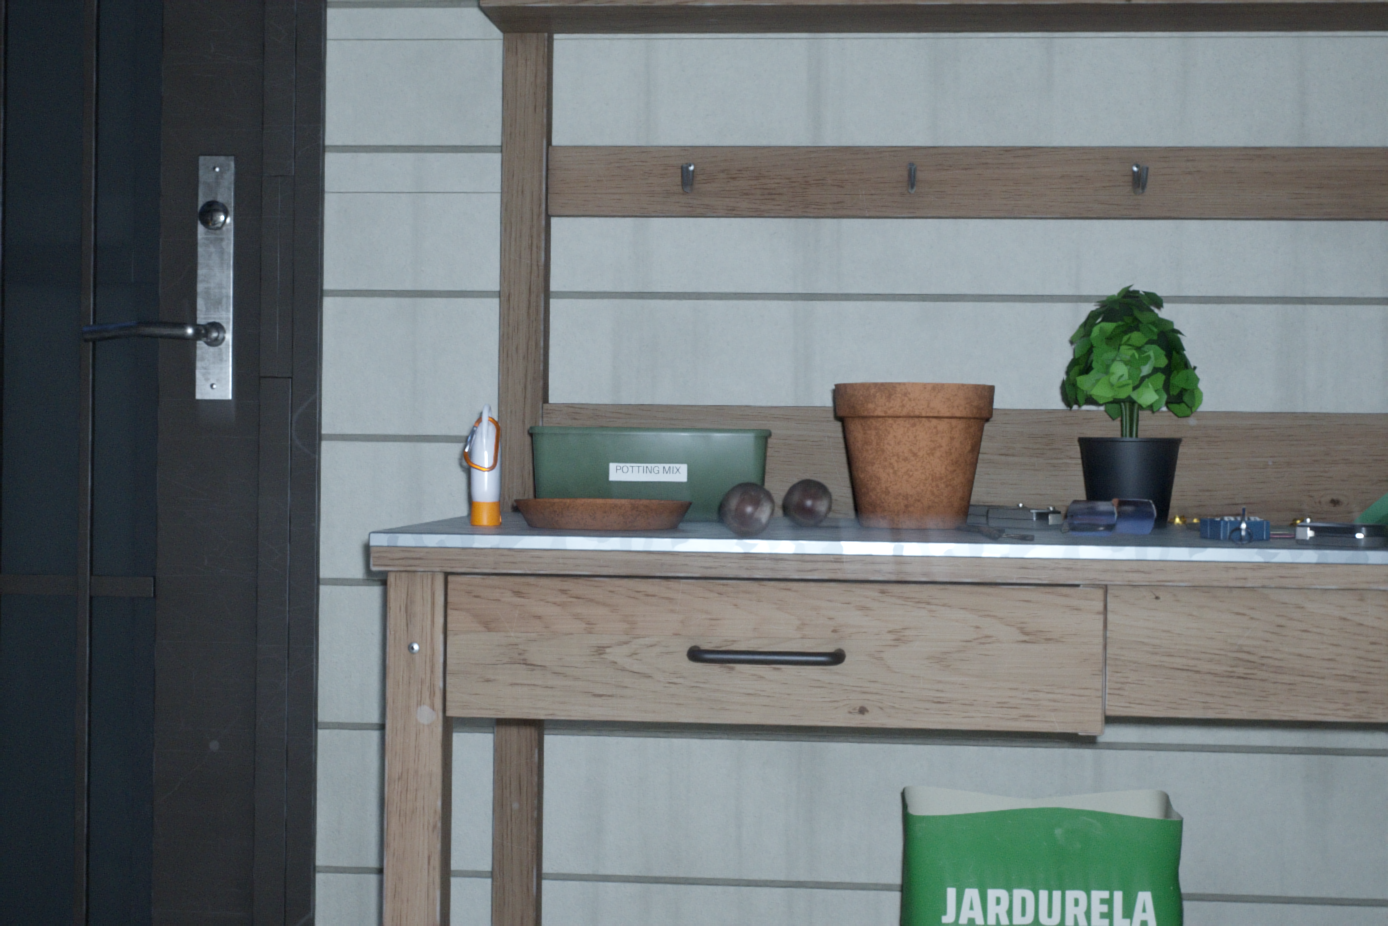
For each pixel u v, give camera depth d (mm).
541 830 2038
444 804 1556
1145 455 1791
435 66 2088
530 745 2007
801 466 1983
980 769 2044
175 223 2124
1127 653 1503
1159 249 2027
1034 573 1489
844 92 2053
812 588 1520
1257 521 1591
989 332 2041
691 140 2066
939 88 2045
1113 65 2030
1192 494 1952
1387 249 2008
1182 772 2027
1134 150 1970
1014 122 2038
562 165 2017
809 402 2057
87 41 2121
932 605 1513
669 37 2068
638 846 2074
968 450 1713
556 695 1537
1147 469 1793
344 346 2097
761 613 1523
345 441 2098
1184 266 2025
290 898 2090
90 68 2121
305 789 2088
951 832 1751
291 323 2089
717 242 2064
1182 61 2024
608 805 2076
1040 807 1744
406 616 1544
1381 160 1950
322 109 2084
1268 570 1475
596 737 2077
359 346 2096
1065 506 1962
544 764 2081
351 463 2097
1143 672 1502
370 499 2095
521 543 1520
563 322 2078
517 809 2008
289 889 2090
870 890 2056
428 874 1544
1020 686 1508
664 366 2069
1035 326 2038
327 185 2098
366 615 2096
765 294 2069
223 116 2119
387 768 1546
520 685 1539
